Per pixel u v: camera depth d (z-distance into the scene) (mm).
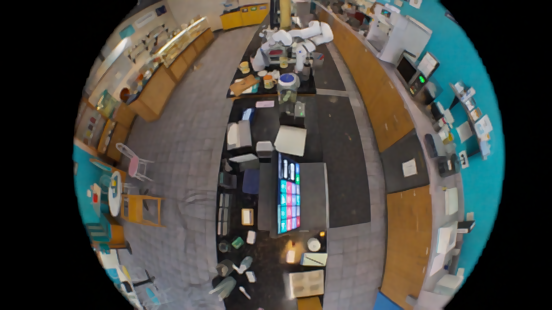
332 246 1388
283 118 975
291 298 603
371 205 1545
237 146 850
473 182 425
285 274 681
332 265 1294
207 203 1573
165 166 1750
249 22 3613
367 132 1920
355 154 1793
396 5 733
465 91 389
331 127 1940
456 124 673
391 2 776
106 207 1105
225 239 762
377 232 1408
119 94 1445
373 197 1581
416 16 544
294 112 1024
